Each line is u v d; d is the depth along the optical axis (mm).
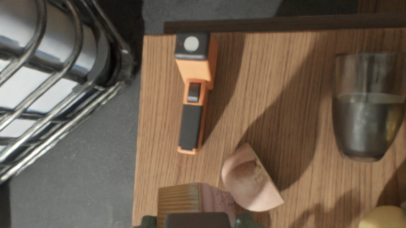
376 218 440
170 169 571
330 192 502
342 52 485
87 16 1381
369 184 487
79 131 1795
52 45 1122
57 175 1852
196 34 437
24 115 1356
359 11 1386
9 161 1718
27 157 1760
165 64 561
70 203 1841
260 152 527
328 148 499
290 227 522
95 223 1805
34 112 1423
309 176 509
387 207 449
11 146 1535
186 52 443
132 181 1727
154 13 1633
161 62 563
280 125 516
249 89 525
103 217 1789
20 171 1902
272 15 1482
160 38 560
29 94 1271
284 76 509
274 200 492
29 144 1625
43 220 1899
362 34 476
